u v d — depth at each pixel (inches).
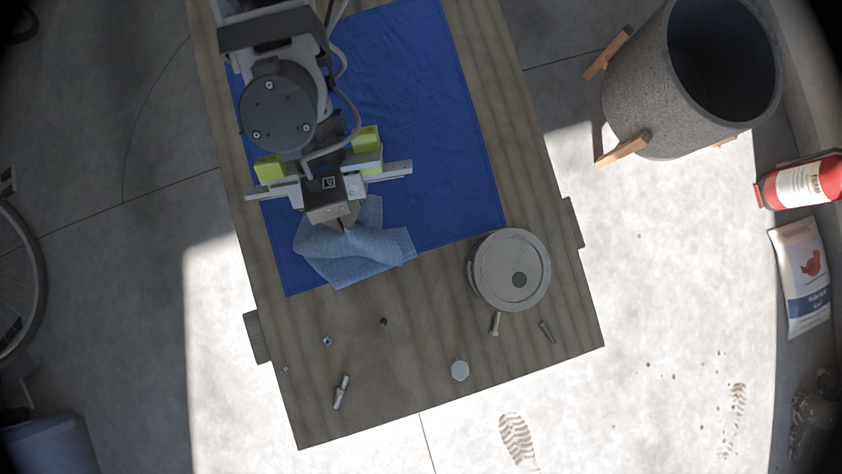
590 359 54.84
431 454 54.35
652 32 37.75
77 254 55.45
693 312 55.08
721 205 55.70
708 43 44.71
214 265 55.38
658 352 54.86
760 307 55.09
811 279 51.88
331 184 15.13
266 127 12.29
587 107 56.26
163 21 56.86
